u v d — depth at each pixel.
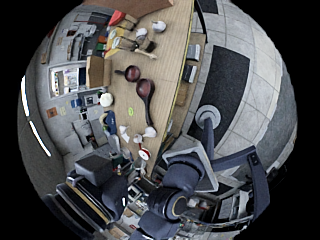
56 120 1.318
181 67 0.236
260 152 0.505
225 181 0.995
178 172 0.183
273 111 0.292
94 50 1.498
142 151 0.483
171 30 0.184
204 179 0.209
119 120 0.596
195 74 0.729
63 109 1.488
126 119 0.528
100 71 0.396
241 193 0.643
